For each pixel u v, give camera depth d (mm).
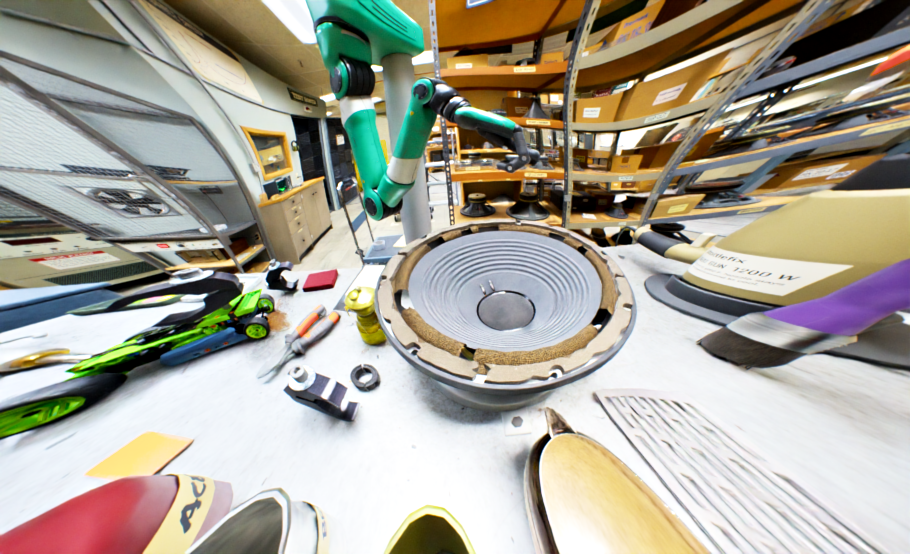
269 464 200
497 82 1491
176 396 283
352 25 463
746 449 194
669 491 171
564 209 1585
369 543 157
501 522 155
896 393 245
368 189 655
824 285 265
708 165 1382
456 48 1503
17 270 2183
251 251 2257
